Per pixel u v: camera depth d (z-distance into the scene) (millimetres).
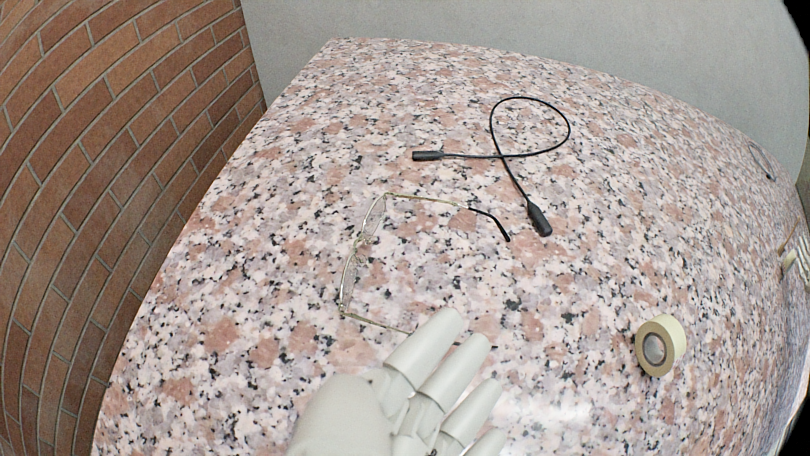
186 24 667
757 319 230
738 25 389
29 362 316
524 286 304
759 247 299
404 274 319
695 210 352
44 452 239
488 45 827
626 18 625
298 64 1004
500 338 275
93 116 482
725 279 280
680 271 297
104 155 538
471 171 401
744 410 159
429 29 833
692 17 506
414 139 441
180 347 272
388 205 372
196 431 224
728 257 299
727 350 223
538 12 711
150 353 266
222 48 839
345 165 414
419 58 598
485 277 313
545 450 210
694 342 242
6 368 224
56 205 426
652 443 191
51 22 266
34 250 371
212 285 315
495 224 351
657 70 694
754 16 271
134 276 675
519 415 232
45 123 357
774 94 429
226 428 229
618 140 443
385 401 92
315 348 276
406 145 433
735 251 303
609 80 572
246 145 451
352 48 640
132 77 559
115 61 494
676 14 533
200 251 341
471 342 121
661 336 215
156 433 217
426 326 109
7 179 279
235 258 335
